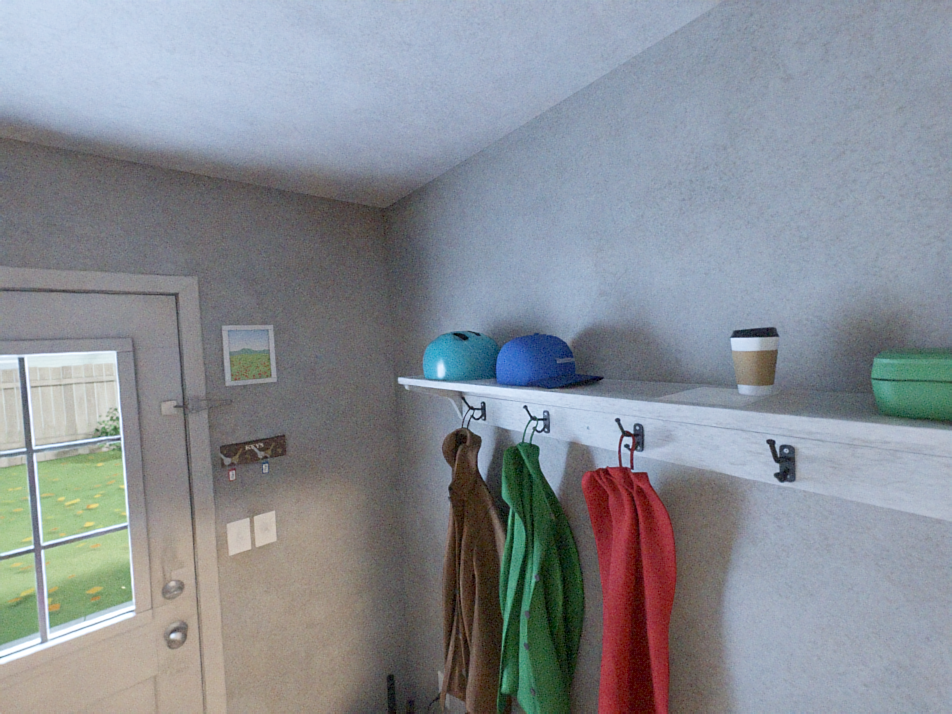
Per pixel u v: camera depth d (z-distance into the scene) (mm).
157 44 814
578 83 991
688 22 816
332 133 1172
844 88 648
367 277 1787
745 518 790
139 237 1310
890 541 639
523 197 1183
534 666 1026
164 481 1352
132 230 1300
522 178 1181
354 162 1362
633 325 942
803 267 698
